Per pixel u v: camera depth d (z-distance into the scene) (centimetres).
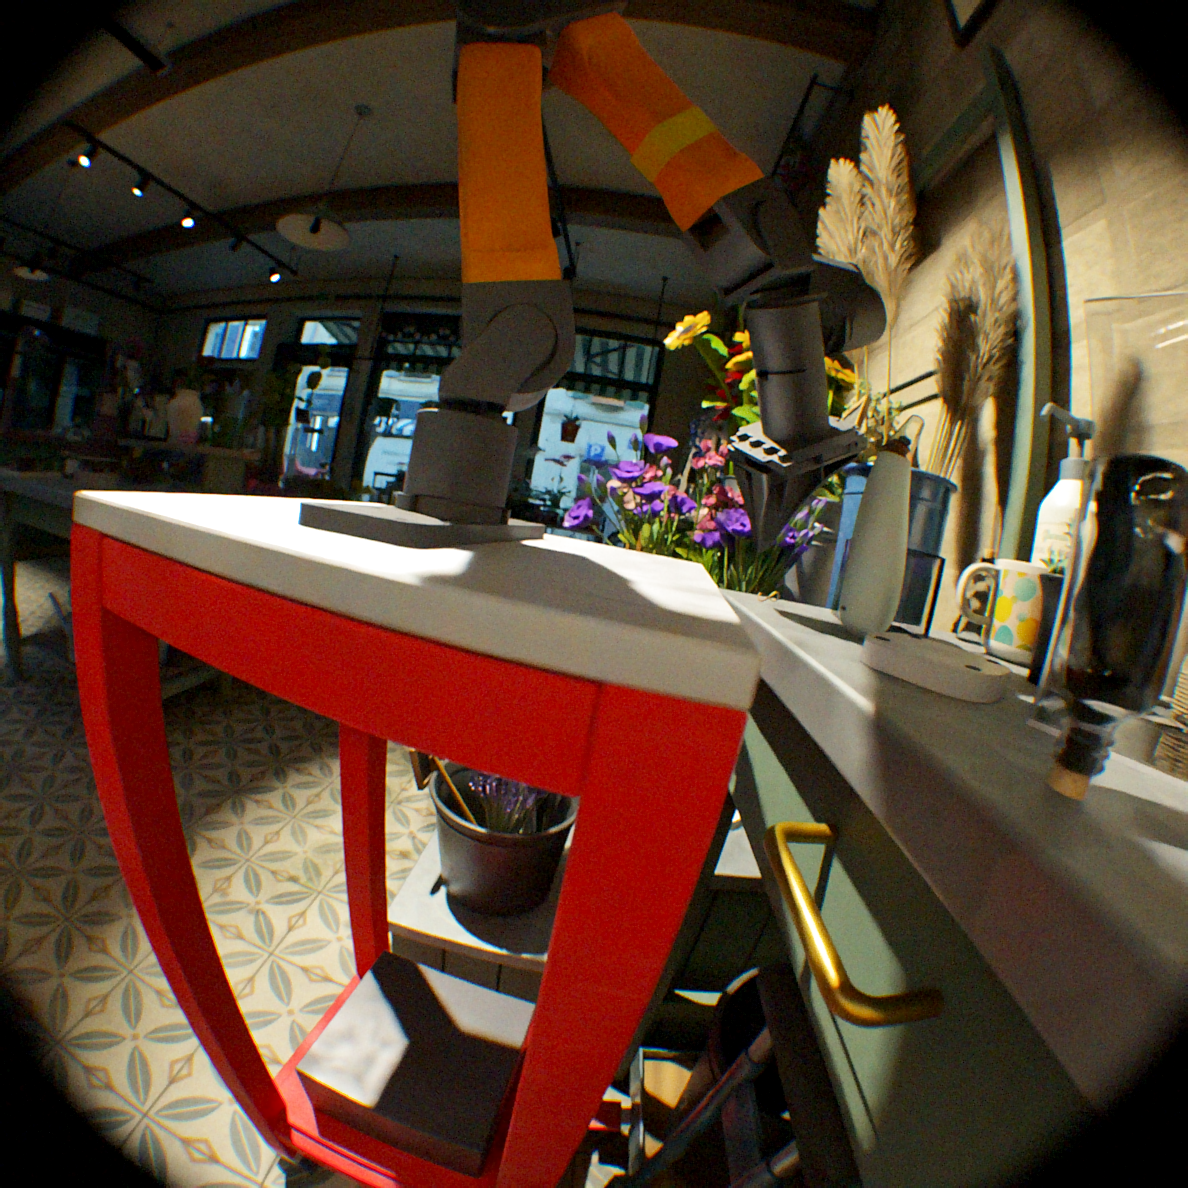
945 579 77.1
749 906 57.0
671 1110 39.7
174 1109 26.1
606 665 12.2
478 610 12.6
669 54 139.9
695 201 28.4
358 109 179.7
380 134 206.9
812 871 21.7
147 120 141.4
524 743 13.0
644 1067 46.7
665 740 12.1
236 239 279.8
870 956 14.5
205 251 338.5
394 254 377.1
